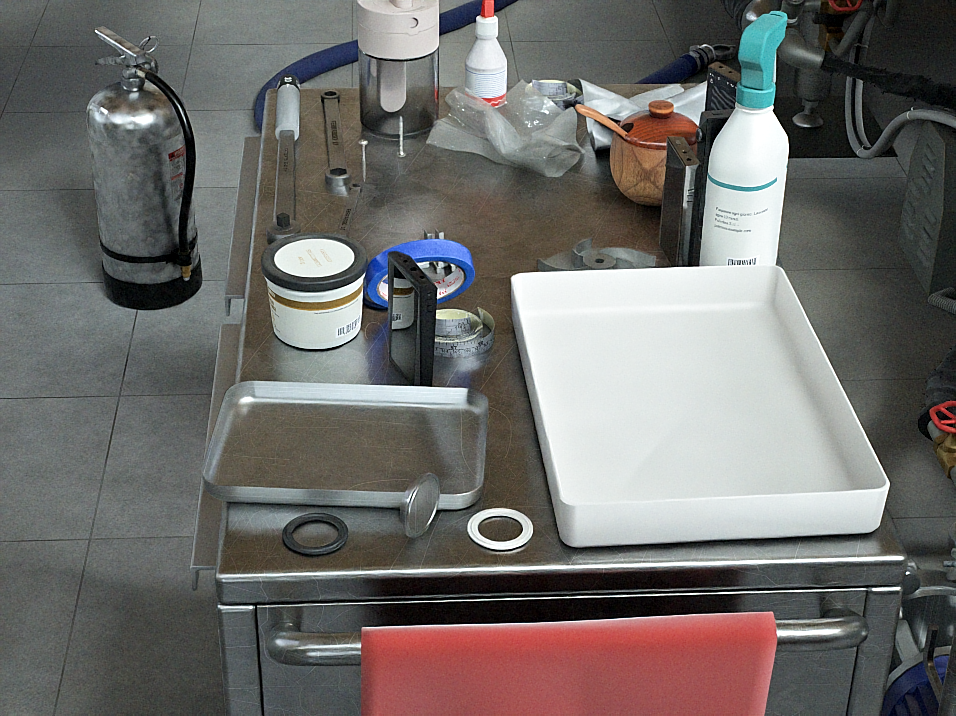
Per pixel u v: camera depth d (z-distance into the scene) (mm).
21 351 3147
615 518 1300
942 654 1932
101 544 2677
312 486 1378
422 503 1315
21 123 3975
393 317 1502
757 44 1513
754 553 1315
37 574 2614
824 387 1467
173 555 2657
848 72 3435
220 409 1435
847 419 1407
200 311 3274
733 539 1324
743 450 1424
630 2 4678
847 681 1377
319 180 1839
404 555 1307
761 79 1540
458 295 1638
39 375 3080
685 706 1276
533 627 1248
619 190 1828
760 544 1324
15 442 2905
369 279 1555
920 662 1936
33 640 2490
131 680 2422
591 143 1925
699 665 1256
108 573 2619
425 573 1295
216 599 2571
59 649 2474
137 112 3079
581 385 1503
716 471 1399
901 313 3302
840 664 1367
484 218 1771
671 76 4151
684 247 1656
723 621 1258
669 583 1312
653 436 1439
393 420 1458
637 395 1491
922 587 2007
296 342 1550
